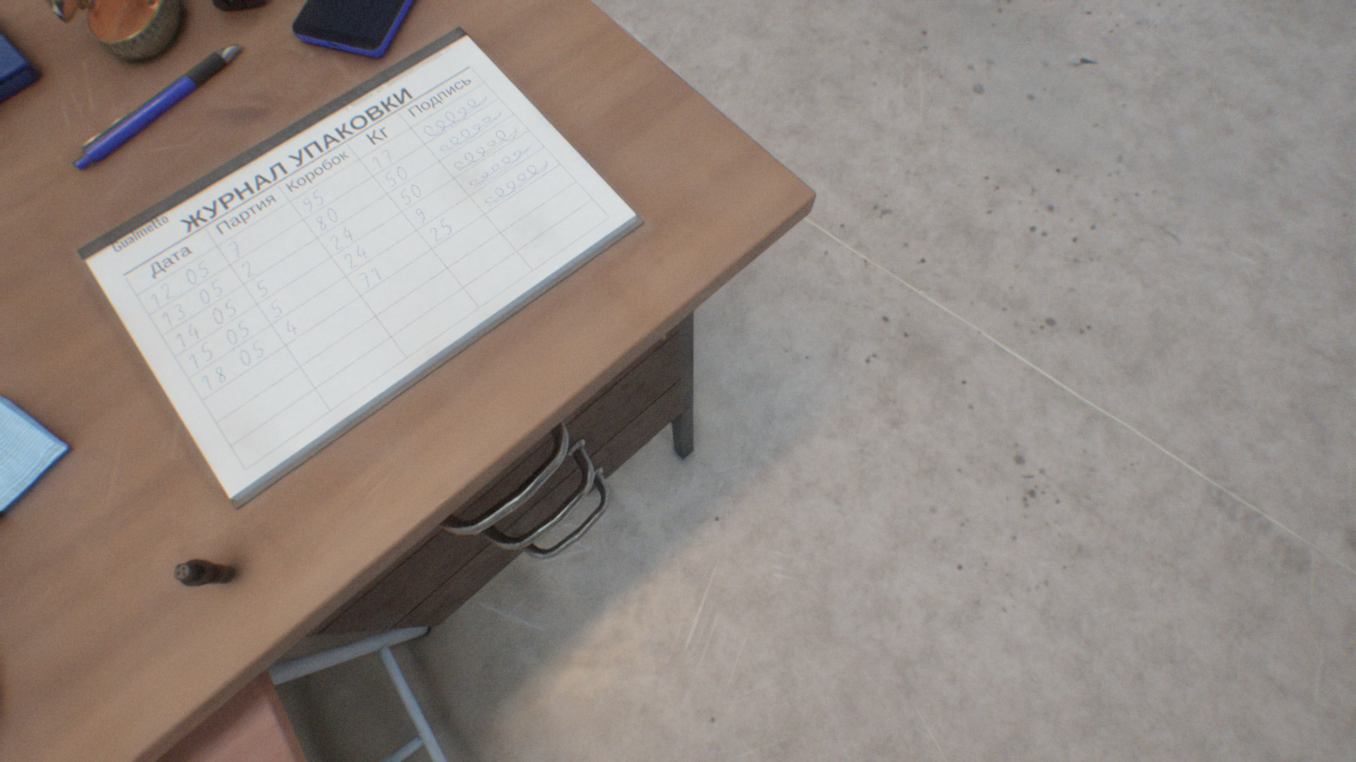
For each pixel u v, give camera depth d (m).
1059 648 1.048
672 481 1.139
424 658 1.049
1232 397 1.182
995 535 1.106
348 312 0.410
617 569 1.091
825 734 1.010
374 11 0.486
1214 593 1.074
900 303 1.246
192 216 0.434
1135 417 1.171
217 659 0.354
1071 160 1.349
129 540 0.375
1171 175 1.335
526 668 1.043
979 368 1.203
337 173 0.444
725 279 0.442
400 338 0.405
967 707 1.021
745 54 1.444
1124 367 1.202
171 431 0.395
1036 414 1.174
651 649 1.051
